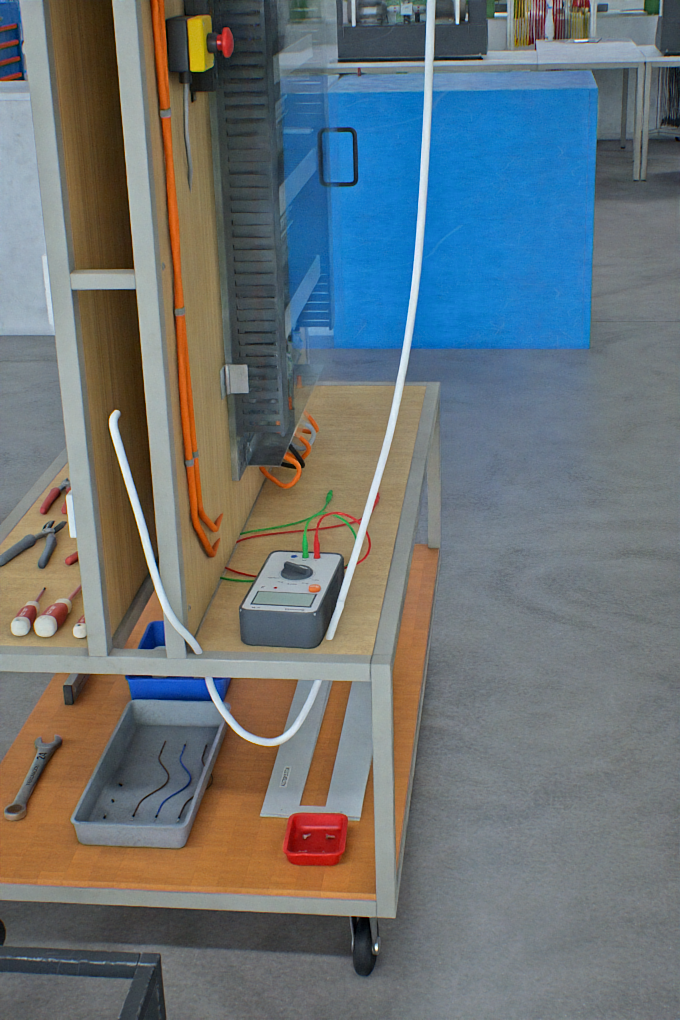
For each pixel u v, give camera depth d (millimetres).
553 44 10050
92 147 2148
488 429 5045
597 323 6261
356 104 5650
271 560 2409
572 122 5586
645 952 2520
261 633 2245
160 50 1973
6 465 4857
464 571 3979
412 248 5833
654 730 3191
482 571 3975
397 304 5925
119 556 2328
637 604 3762
